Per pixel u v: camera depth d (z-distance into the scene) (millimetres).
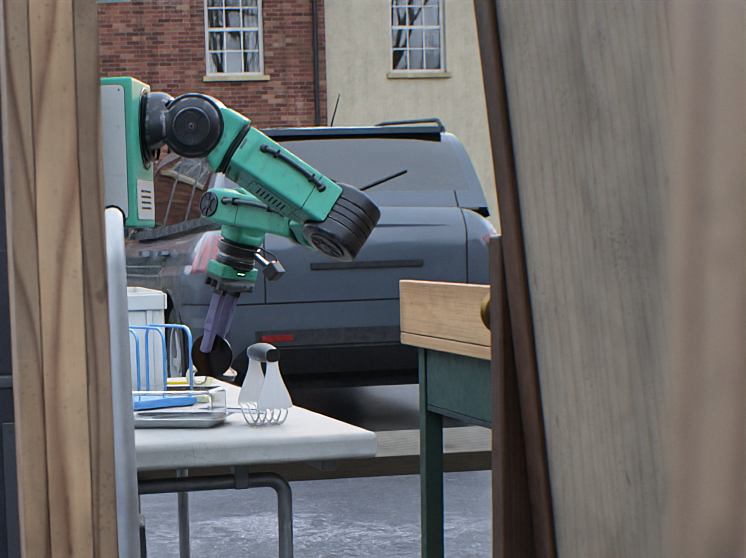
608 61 1207
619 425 1294
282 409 3055
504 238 1457
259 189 2410
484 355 3080
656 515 1251
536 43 1333
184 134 2377
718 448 168
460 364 3321
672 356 177
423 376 3545
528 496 1504
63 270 1138
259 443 2630
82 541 1161
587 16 1229
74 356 1146
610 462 1322
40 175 1128
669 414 179
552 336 1402
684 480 176
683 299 174
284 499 2760
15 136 1123
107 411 1153
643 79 1156
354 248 2401
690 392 173
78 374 1147
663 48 1118
